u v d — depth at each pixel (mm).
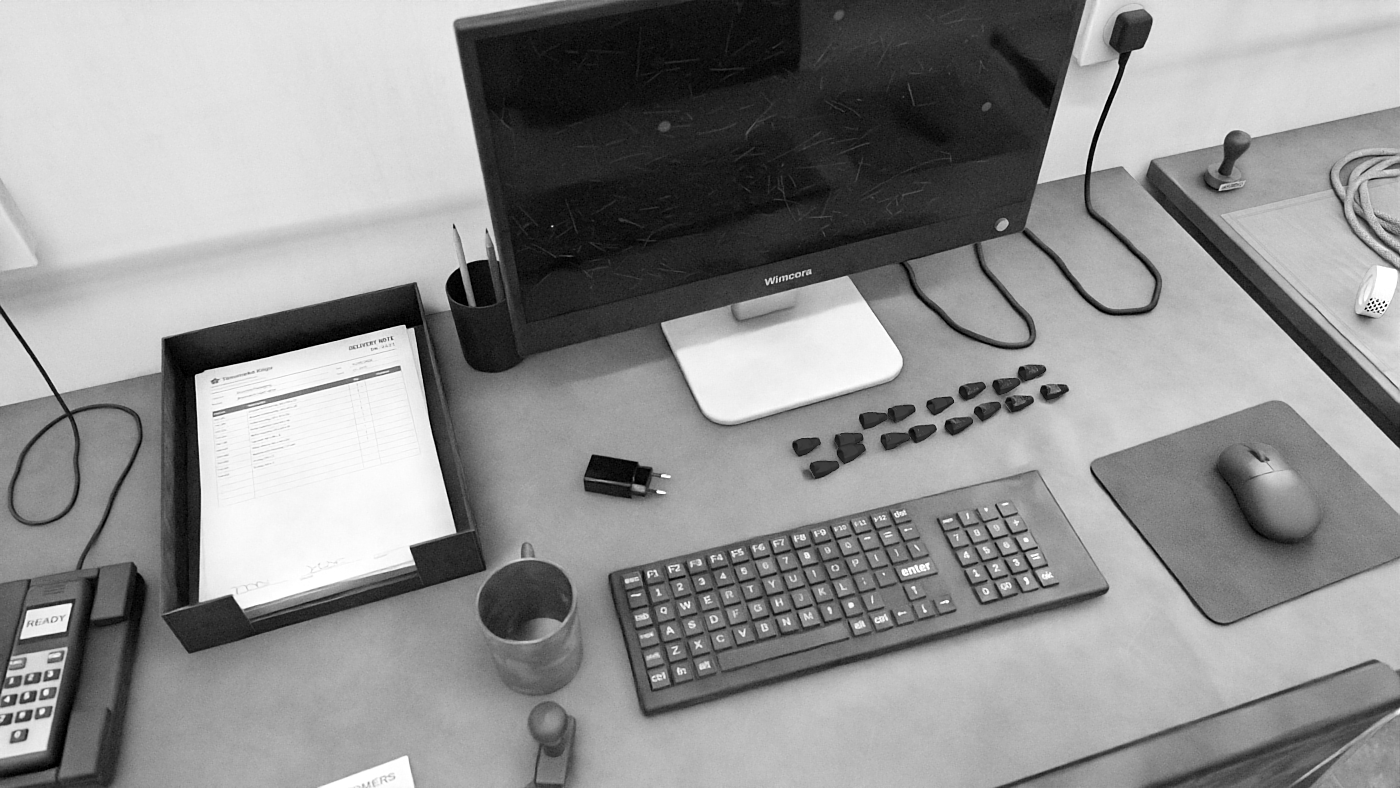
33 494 1000
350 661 883
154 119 924
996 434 1043
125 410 1067
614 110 840
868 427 1047
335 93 958
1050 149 1288
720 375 1083
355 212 1051
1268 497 944
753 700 857
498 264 1078
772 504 988
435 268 1130
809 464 1019
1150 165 1350
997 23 911
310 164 1000
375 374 1073
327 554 929
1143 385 1086
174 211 991
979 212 1072
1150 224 1259
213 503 966
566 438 1043
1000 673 872
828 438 1041
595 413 1064
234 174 983
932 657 882
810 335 1121
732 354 1103
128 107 910
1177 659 880
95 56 872
